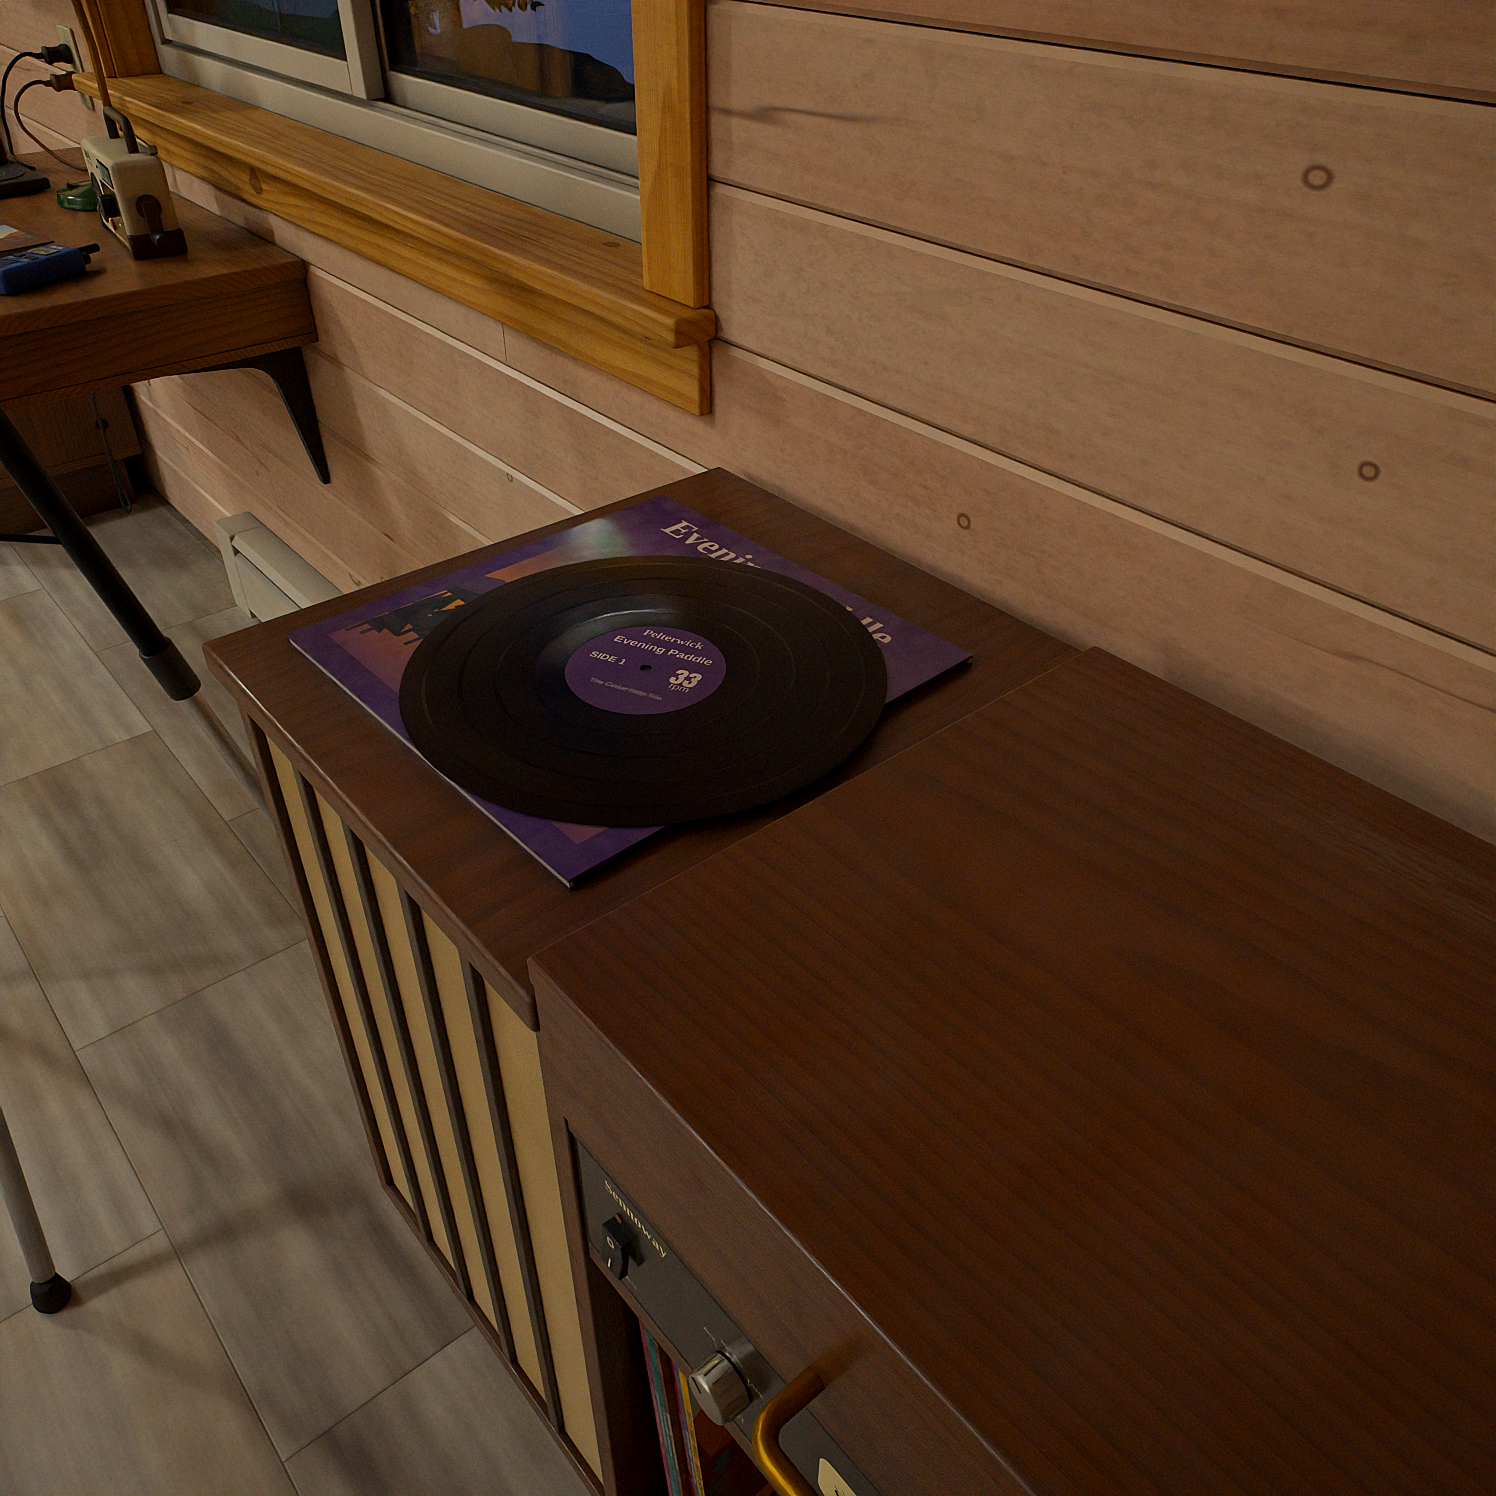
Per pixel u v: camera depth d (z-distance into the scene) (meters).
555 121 1.235
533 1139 0.709
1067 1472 0.370
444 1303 1.237
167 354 1.543
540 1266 0.819
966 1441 0.385
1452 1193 0.446
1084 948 0.543
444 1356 1.194
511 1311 0.955
